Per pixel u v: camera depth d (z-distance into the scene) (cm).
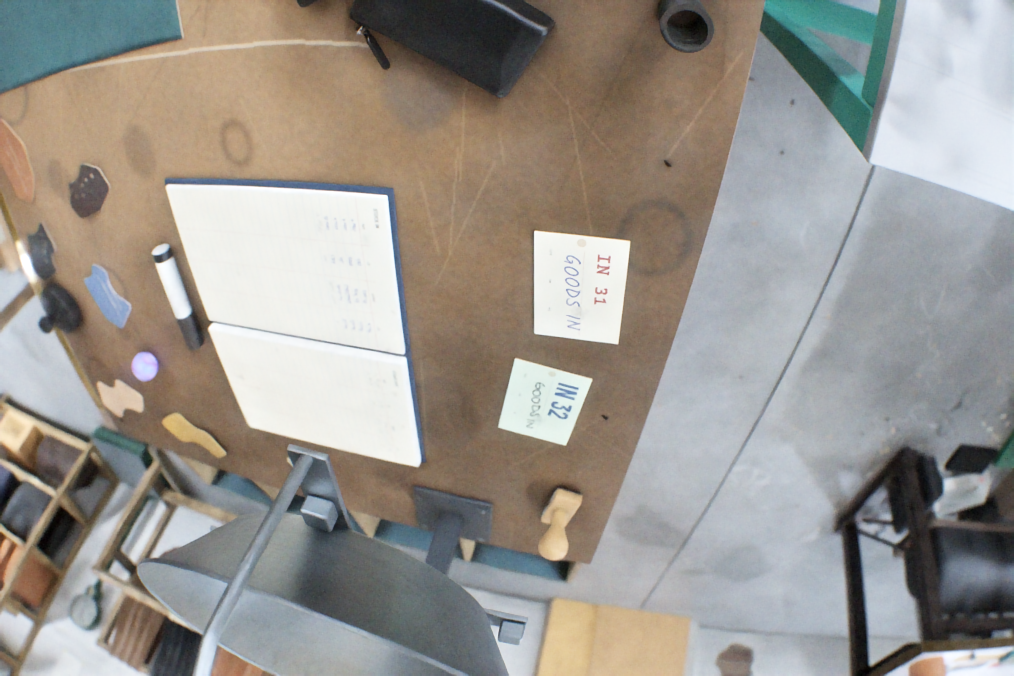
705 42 25.5
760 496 196.3
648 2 29.4
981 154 30.0
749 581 241.6
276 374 59.2
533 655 274.7
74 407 281.0
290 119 39.6
